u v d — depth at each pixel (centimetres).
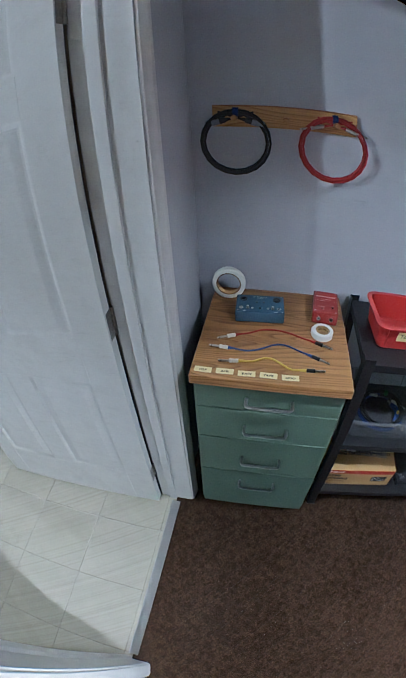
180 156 86.2
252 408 96.7
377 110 74.5
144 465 136.6
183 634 110.3
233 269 113.9
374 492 139.3
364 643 96.4
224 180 101.8
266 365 95.7
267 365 95.7
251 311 107.2
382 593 112.5
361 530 138.1
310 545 136.7
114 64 50.3
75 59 49.7
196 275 121.7
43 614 113.8
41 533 145.2
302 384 89.7
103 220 75.2
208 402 104.5
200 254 121.4
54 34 42.5
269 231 110.2
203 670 97.2
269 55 71.4
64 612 115.9
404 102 69.7
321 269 114.9
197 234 116.5
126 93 54.5
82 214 70.8
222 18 65.3
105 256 81.6
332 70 70.1
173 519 151.8
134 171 66.1
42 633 106.4
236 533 145.1
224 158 96.8
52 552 138.1
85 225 73.0
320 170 92.5
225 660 100.2
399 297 102.7
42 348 101.2
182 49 72.0
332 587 119.8
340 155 87.6
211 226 113.5
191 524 149.8
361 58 64.6
